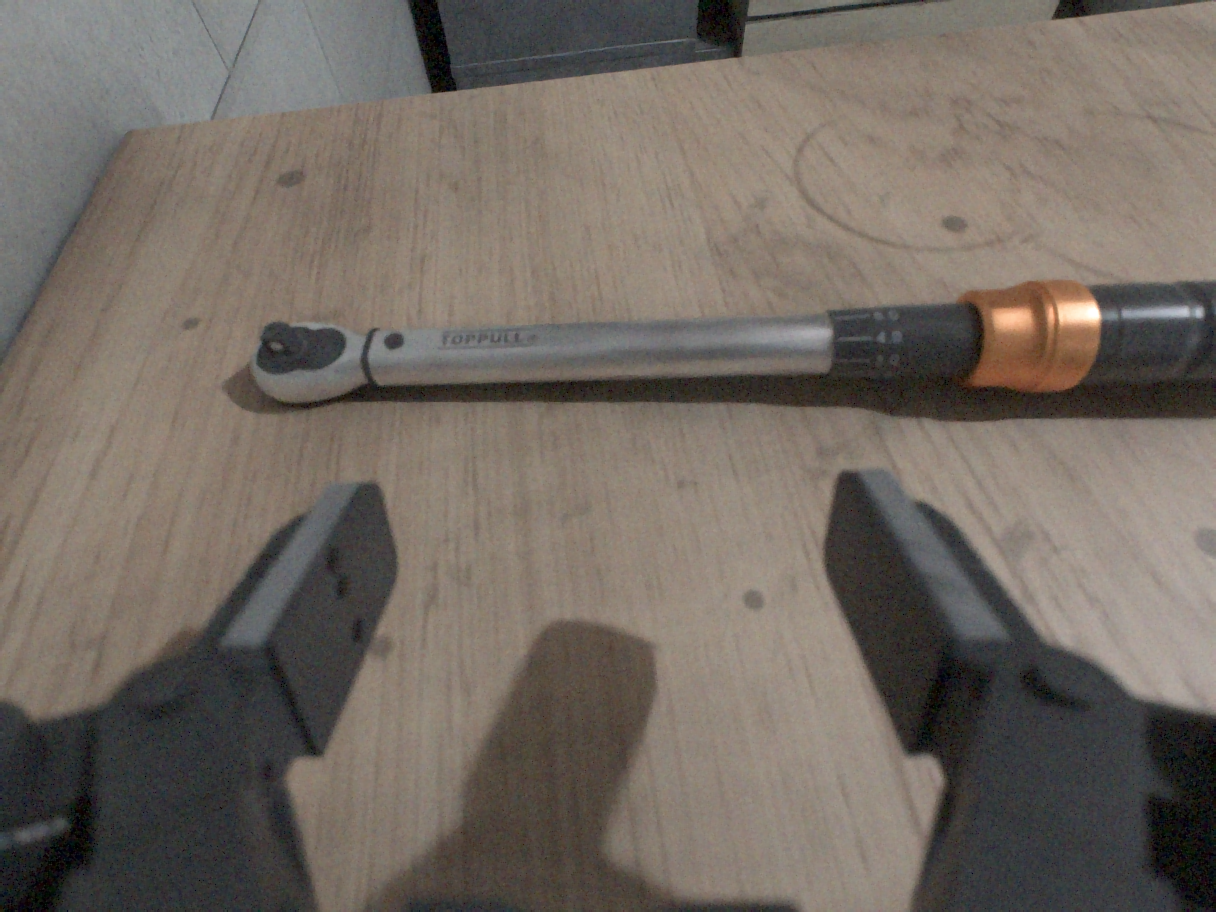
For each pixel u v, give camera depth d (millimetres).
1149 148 226
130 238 232
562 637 142
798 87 262
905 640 79
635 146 245
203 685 66
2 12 224
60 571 159
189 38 345
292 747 79
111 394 191
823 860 117
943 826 69
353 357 175
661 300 199
